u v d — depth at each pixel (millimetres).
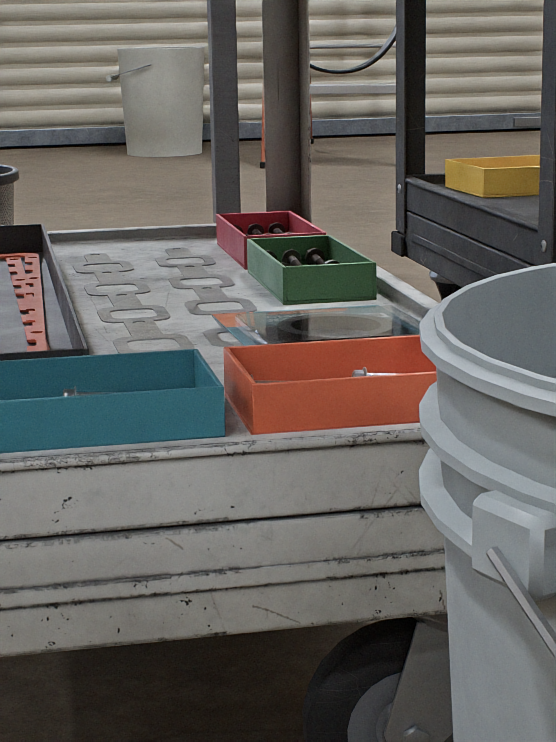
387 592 777
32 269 1290
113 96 5489
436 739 857
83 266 1337
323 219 3456
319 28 5582
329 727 855
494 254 1589
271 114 1504
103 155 5145
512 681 475
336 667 851
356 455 755
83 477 729
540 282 618
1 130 5428
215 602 759
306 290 1149
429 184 1821
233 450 739
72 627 746
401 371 894
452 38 5695
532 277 614
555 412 422
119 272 1302
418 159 1933
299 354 879
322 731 856
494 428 459
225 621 762
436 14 5665
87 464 726
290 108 1507
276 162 1517
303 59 1477
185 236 1502
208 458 740
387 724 852
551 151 1401
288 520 757
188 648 1131
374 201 3765
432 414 521
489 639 485
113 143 5524
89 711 1032
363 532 766
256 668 1094
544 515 428
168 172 4550
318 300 1153
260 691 1057
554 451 434
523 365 616
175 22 5479
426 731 852
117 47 5454
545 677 457
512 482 446
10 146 5452
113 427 772
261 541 756
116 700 1047
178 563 750
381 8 5612
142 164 4809
